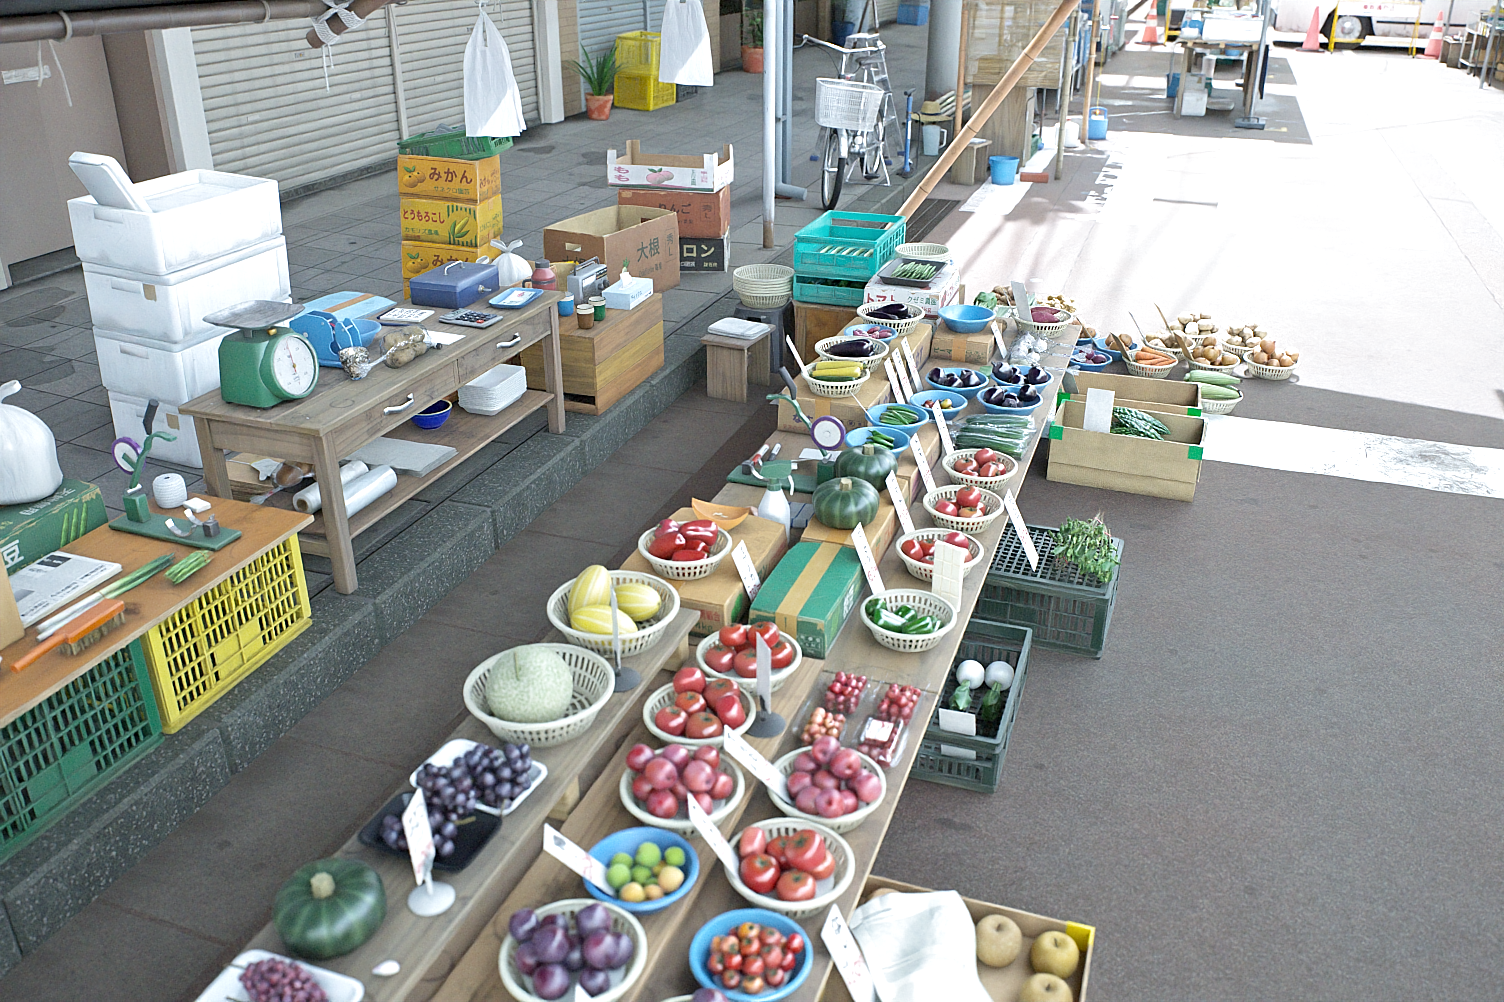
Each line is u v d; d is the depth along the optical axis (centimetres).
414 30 827.6
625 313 463.3
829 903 198.2
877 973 197.6
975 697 311.8
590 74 1014.6
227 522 298.4
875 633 267.8
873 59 792.8
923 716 244.9
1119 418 431.1
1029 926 210.1
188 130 641.7
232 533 289.5
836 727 235.1
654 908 184.5
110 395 403.1
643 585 253.7
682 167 634.4
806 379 372.5
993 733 297.0
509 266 472.4
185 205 376.1
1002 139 946.0
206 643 281.6
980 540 314.0
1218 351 533.3
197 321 388.2
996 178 913.1
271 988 158.5
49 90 595.1
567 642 249.5
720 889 201.1
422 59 842.4
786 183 795.7
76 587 266.1
